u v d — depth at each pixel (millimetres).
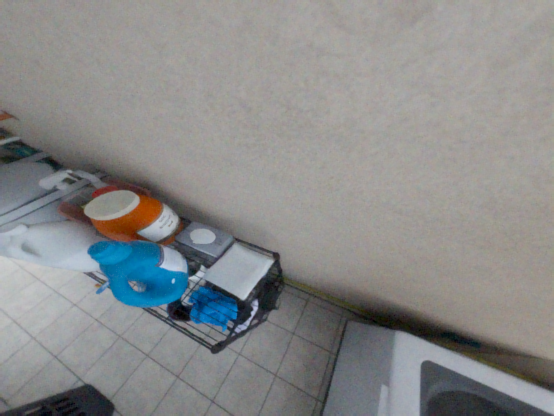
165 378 1271
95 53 278
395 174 254
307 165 307
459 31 130
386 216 341
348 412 841
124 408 1175
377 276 649
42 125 667
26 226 458
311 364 1314
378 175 267
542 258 280
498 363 1179
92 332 1466
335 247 570
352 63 169
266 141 296
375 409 685
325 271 883
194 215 953
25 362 1341
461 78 150
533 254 280
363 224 395
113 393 1223
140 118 381
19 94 514
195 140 371
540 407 572
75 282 1751
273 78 208
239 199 542
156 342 1415
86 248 540
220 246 633
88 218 770
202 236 655
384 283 686
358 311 1456
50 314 1561
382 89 177
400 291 693
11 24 295
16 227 440
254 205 537
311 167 307
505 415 743
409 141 208
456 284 465
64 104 460
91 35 253
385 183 274
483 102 157
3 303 1627
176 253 567
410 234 359
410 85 166
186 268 588
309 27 159
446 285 493
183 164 488
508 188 210
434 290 555
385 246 440
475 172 209
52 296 1664
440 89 160
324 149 265
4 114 693
